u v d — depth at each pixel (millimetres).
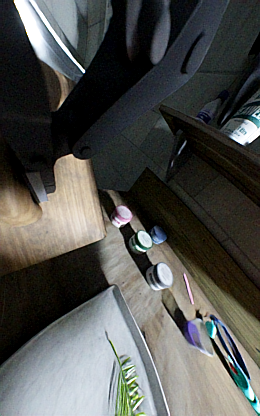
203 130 204
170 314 253
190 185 439
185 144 318
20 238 68
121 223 367
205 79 348
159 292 288
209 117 262
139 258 340
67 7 853
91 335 148
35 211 54
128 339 169
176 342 208
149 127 548
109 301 202
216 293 360
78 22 900
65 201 90
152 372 145
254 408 215
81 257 238
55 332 129
